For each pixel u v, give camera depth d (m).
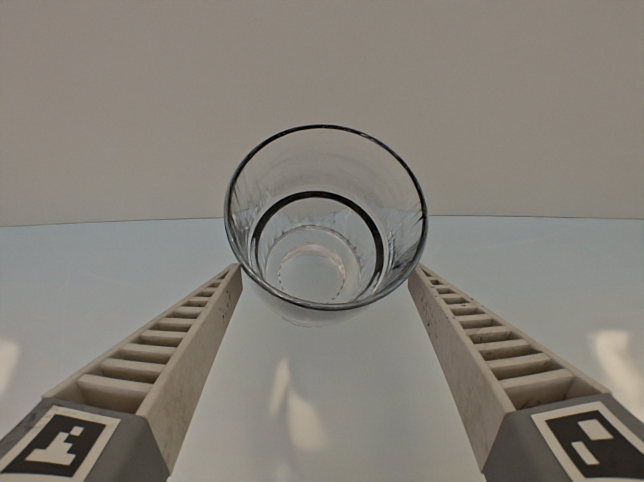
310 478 0.239
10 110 0.210
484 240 0.336
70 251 0.332
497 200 0.326
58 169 0.272
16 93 0.198
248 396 0.270
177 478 0.235
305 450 0.250
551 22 0.165
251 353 0.287
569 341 0.283
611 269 0.317
